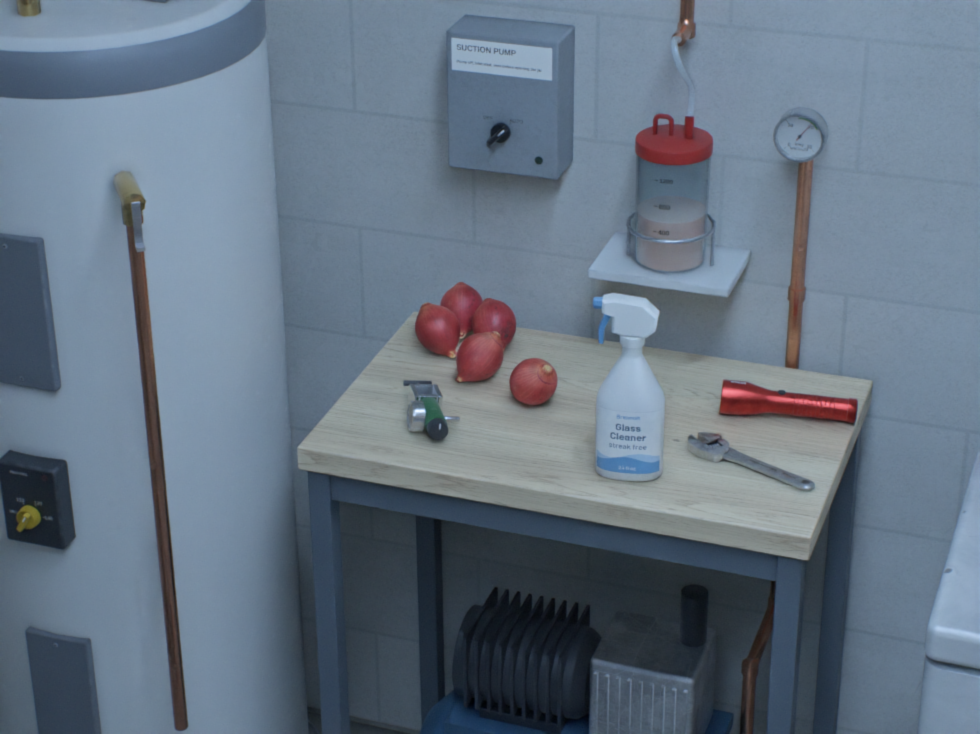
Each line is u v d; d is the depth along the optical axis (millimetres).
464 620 3376
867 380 3204
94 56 2816
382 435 3071
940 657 2729
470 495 2974
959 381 3208
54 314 2986
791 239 3197
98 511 3138
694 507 2883
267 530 3318
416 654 3825
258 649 3382
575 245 3330
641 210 3157
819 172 3133
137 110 2864
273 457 3290
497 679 3338
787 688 2947
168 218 2954
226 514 3224
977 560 2850
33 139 2861
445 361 3276
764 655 3560
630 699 3257
